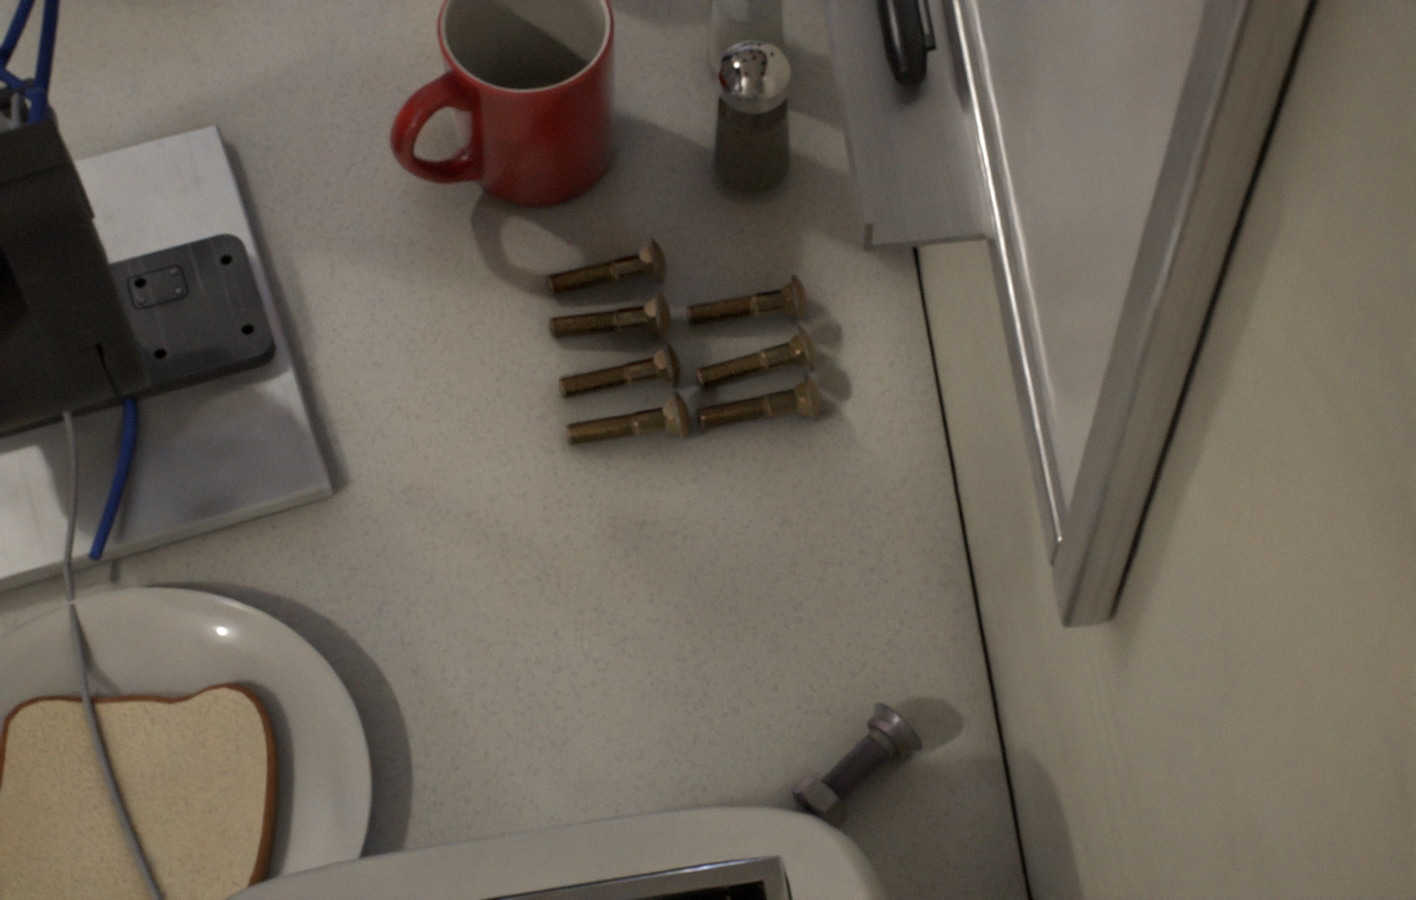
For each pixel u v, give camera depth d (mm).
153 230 1226
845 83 943
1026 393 879
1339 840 621
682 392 1200
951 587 1153
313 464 1167
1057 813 1005
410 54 1292
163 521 1153
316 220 1245
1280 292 624
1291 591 640
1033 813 1062
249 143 1266
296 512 1169
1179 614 763
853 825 1099
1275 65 589
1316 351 599
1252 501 668
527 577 1154
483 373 1205
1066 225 808
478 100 1177
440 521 1168
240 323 1191
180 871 1068
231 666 1122
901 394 1201
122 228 1227
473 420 1193
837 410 1196
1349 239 567
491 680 1130
